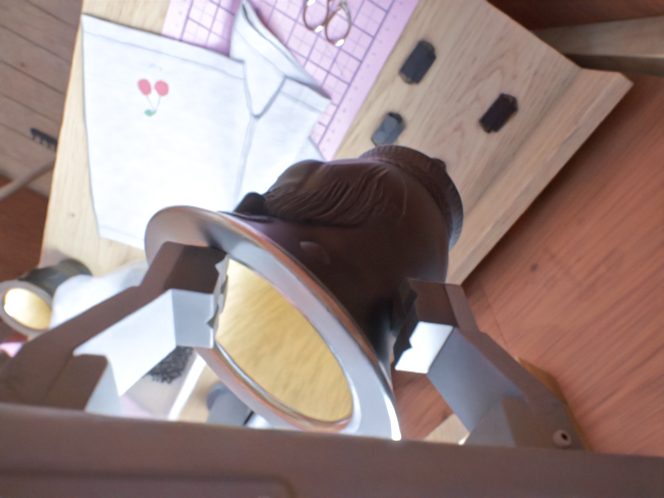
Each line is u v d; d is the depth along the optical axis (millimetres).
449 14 368
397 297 105
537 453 56
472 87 397
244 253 80
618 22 395
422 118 416
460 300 92
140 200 490
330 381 125
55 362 57
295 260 75
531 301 370
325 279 79
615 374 257
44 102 1327
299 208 101
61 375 56
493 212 403
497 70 387
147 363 79
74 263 540
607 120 396
